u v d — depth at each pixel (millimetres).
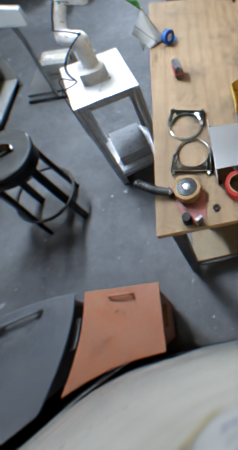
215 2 1905
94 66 1399
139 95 1514
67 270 1656
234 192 1008
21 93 2565
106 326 1091
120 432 433
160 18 1768
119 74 1497
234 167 1103
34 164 1384
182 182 1021
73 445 549
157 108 1308
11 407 1009
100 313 1119
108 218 1879
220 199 1043
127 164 1968
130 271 1682
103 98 1389
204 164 1110
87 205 1928
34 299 1558
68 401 1217
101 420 563
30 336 1082
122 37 3116
